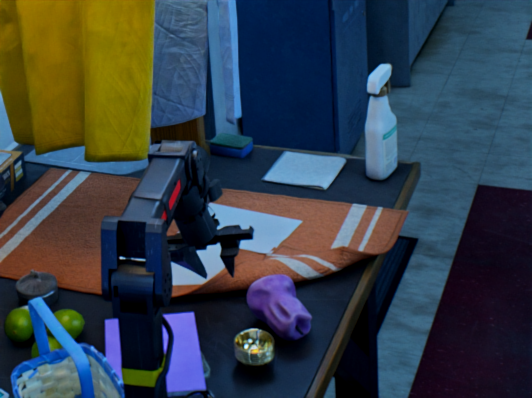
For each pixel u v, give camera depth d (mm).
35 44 1985
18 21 2042
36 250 2253
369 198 2304
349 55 4308
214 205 2347
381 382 3092
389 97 5139
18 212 2435
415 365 3149
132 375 1389
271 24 4204
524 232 3796
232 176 2488
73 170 2627
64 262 2188
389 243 2104
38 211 2426
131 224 1365
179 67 2190
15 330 1899
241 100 4385
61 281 2117
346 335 1861
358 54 4447
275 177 2434
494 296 3439
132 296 1356
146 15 1892
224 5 2025
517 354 3141
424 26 5520
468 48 5655
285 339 1825
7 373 1848
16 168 2573
